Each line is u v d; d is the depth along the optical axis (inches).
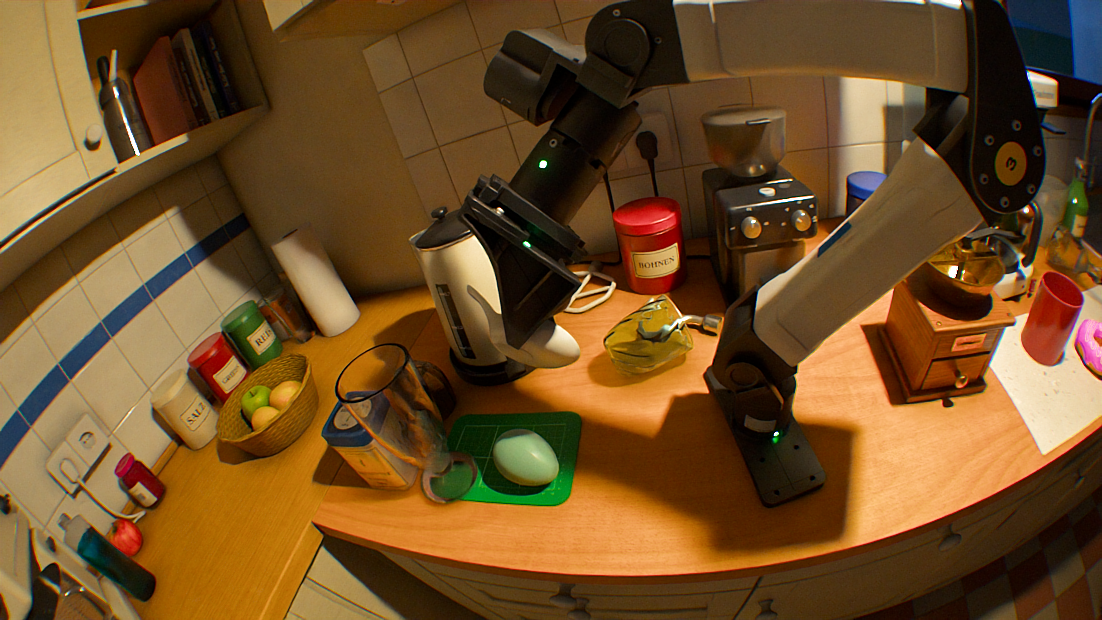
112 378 20.46
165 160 21.65
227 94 26.16
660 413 17.07
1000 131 3.72
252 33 25.48
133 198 23.86
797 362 10.69
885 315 16.04
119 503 17.69
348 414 16.52
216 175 33.63
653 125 23.68
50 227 12.03
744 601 15.70
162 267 27.06
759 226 16.32
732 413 14.81
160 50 19.09
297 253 29.95
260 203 36.20
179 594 12.14
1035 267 11.56
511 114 26.79
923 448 9.78
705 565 10.61
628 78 8.41
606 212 29.62
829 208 24.99
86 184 13.20
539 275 11.45
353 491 17.88
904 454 10.12
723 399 15.96
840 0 5.19
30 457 10.58
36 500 9.77
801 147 23.23
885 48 5.16
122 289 22.61
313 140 30.97
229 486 19.84
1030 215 6.78
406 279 37.71
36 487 10.23
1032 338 8.49
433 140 28.96
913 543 10.11
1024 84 2.75
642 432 16.53
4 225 7.36
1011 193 4.07
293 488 18.82
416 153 29.82
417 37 24.47
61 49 8.92
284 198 35.20
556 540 13.33
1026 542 13.12
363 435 15.24
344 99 28.36
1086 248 8.55
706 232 28.71
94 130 12.54
